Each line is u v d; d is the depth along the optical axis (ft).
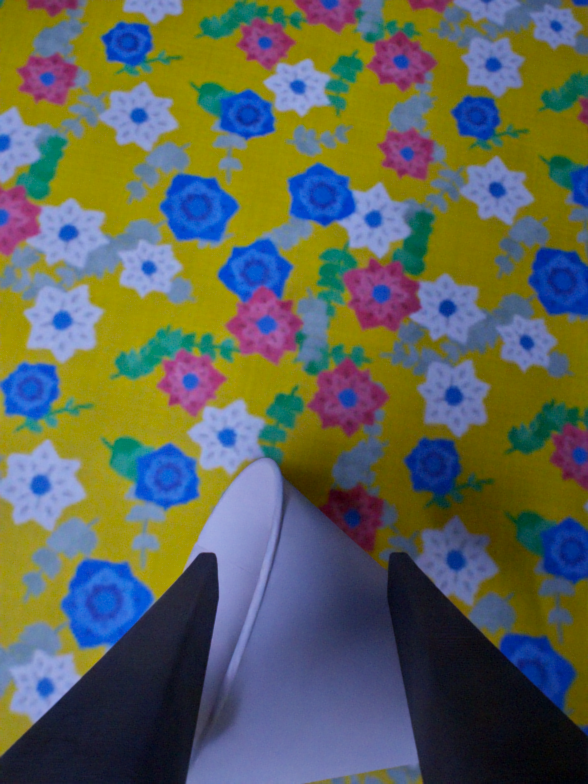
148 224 0.752
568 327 0.769
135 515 0.678
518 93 0.837
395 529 0.698
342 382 0.730
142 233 0.749
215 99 0.797
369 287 0.758
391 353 0.742
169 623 0.307
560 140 0.826
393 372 0.737
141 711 0.242
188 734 0.294
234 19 0.825
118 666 0.271
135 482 0.685
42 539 0.665
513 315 0.766
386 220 0.780
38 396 0.697
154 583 0.664
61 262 0.733
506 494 0.717
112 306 0.727
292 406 0.718
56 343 0.712
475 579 0.693
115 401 0.703
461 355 0.749
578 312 0.774
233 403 0.714
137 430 0.698
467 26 0.854
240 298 0.742
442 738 0.246
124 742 0.225
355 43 0.833
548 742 0.222
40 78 0.783
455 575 0.692
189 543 0.676
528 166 0.814
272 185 0.777
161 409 0.705
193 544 0.676
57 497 0.675
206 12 0.824
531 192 0.806
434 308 0.759
